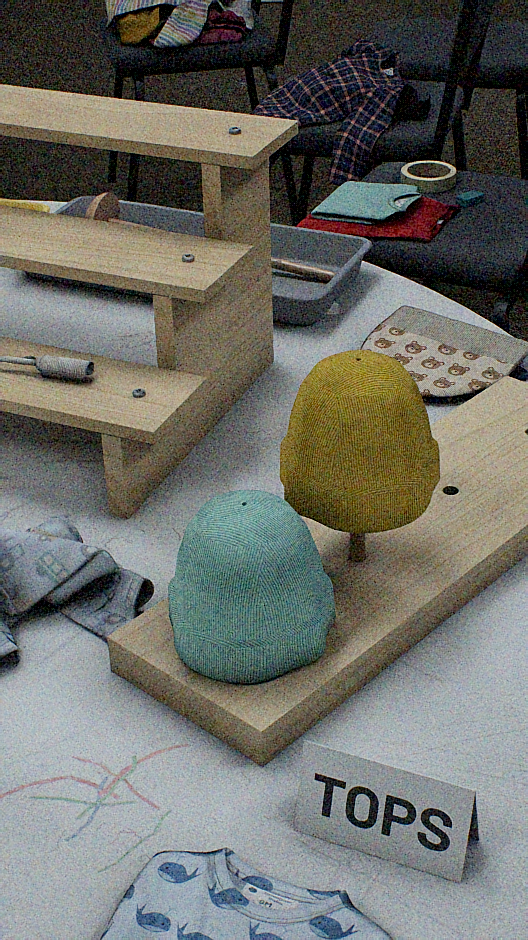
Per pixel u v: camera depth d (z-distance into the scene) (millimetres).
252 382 1389
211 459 1276
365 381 984
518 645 1048
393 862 877
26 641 1067
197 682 975
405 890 858
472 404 1282
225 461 1273
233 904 826
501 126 4170
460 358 1390
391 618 1028
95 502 1223
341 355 1011
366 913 844
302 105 2900
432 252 2328
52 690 1020
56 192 3824
